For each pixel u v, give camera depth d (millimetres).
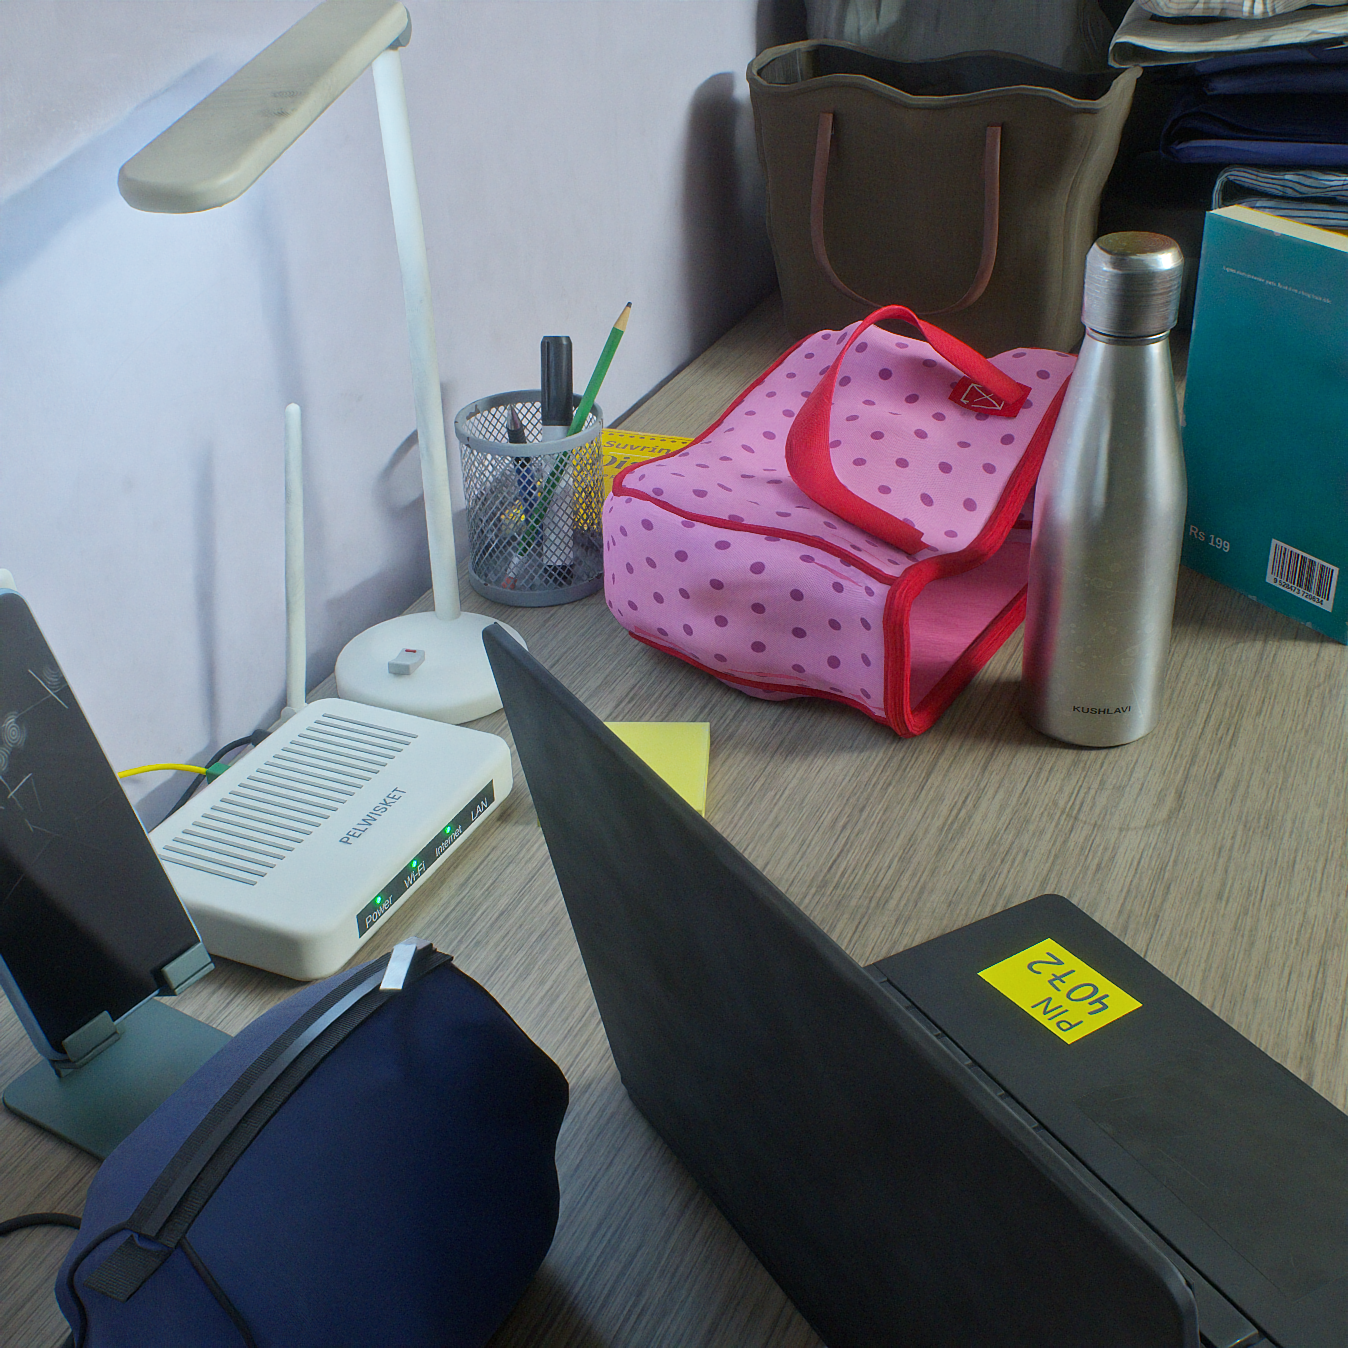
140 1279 477
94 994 663
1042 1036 687
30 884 650
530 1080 571
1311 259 907
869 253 1301
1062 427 825
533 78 1091
